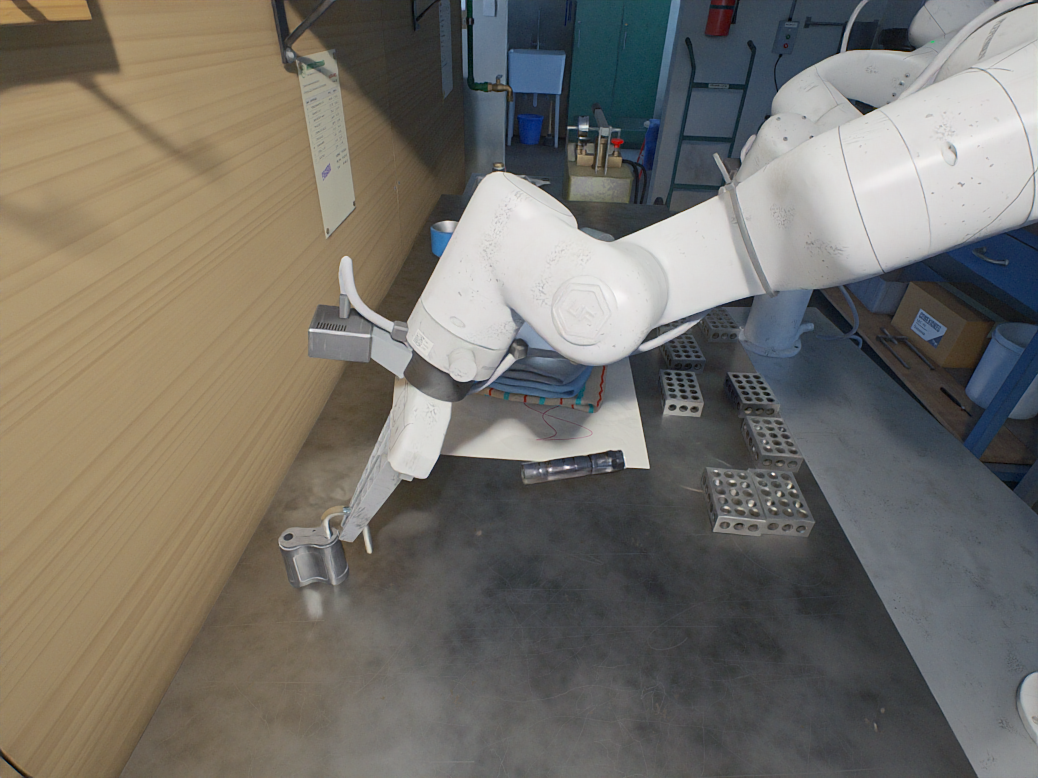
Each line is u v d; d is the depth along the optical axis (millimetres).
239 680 460
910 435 893
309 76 677
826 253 301
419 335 388
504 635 501
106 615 395
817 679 478
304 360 715
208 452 511
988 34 307
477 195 358
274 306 624
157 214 424
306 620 506
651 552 582
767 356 1077
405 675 468
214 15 482
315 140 706
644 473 678
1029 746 519
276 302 629
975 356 2081
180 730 428
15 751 328
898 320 2336
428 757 419
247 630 496
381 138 1000
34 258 323
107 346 382
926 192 264
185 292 464
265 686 457
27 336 321
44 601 343
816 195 289
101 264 373
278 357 641
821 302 3029
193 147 464
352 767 412
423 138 1350
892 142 269
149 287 420
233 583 534
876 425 911
